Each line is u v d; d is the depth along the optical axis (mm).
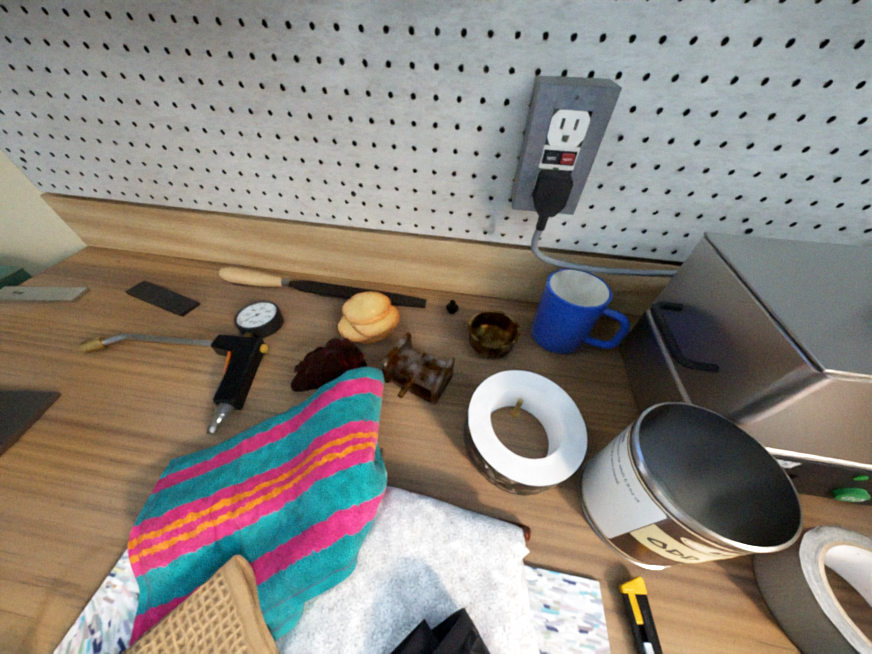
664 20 262
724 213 363
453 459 336
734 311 257
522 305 510
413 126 352
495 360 430
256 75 341
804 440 244
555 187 307
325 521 237
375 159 385
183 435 348
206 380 398
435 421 366
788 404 217
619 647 241
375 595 231
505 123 334
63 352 424
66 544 279
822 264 270
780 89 281
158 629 223
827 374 193
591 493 289
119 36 338
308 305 499
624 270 393
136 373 403
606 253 424
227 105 369
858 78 269
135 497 305
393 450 341
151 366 411
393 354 369
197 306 491
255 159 411
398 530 258
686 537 209
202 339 445
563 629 244
